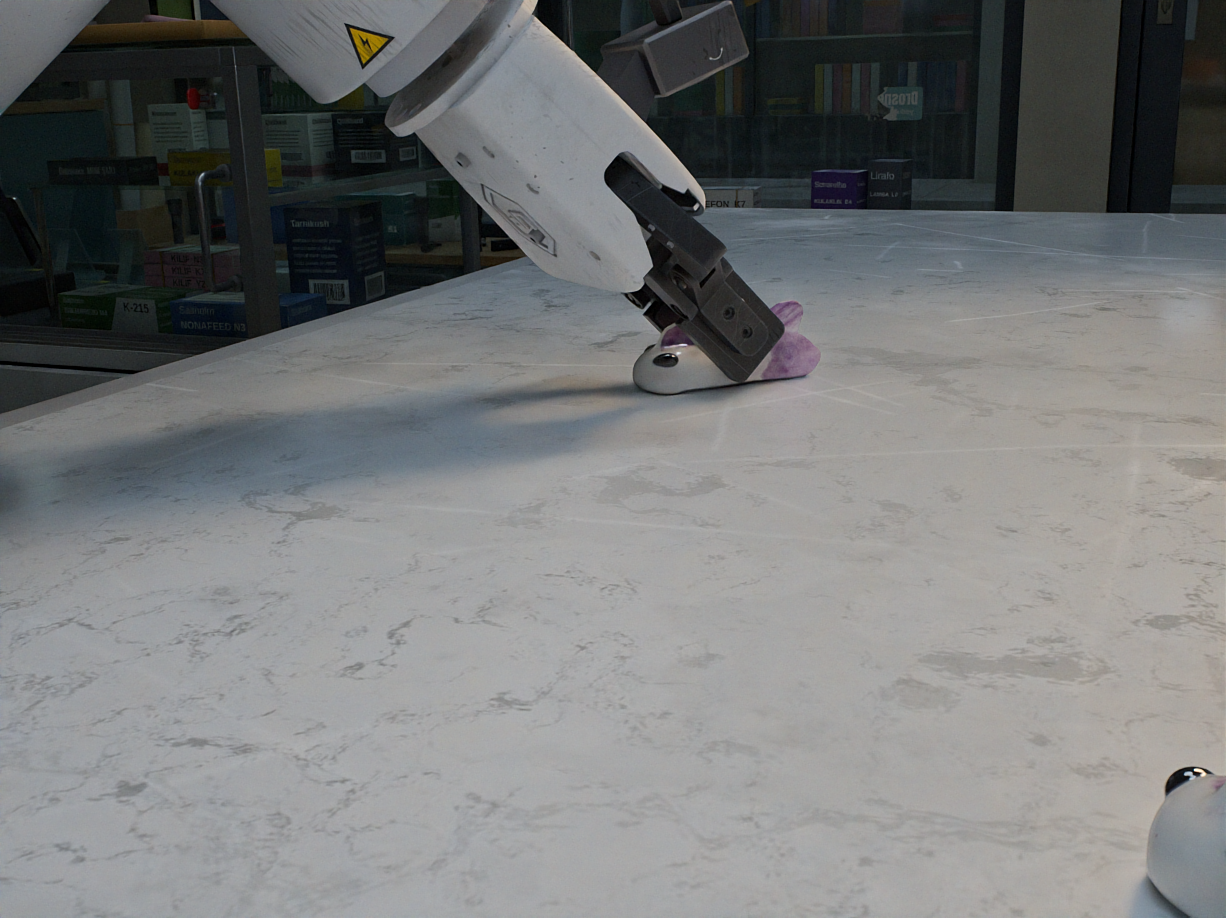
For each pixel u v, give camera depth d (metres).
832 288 0.832
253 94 1.578
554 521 0.421
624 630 0.338
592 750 0.280
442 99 0.490
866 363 0.625
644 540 0.402
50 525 0.431
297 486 0.464
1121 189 3.137
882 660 0.317
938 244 1.011
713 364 0.581
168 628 0.348
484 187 0.534
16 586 0.380
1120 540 0.390
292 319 1.731
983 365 0.614
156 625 0.350
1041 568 0.371
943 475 0.455
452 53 0.516
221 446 0.517
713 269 0.542
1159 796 0.256
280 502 0.448
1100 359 0.619
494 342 0.698
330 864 0.242
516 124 0.485
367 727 0.292
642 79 0.536
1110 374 0.590
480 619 0.348
